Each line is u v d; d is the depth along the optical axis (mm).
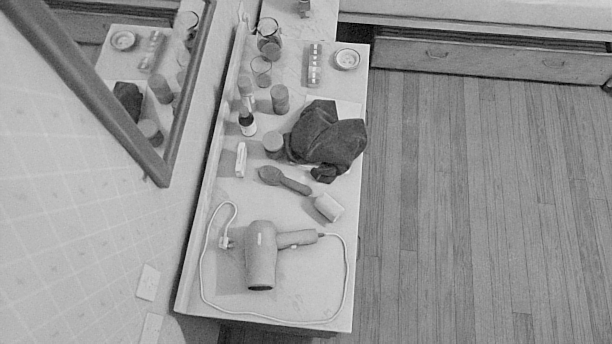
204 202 1344
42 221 656
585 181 2376
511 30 2269
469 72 2587
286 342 2051
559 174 2394
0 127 557
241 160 1410
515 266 2189
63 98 678
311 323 1254
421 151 2461
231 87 1543
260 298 1289
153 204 1063
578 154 2443
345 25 2847
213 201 1417
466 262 2199
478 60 2482
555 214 2300
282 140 1418
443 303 2118
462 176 2395
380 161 2437
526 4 2126
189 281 1269
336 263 1330
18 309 624
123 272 939
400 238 2253
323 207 1353
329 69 1631
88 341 823
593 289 2140
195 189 1384
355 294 2139
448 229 2271
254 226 1289
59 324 726
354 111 1549
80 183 745
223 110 1479
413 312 2102
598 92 2612
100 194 813
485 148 2465
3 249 583
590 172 2397
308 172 1457
